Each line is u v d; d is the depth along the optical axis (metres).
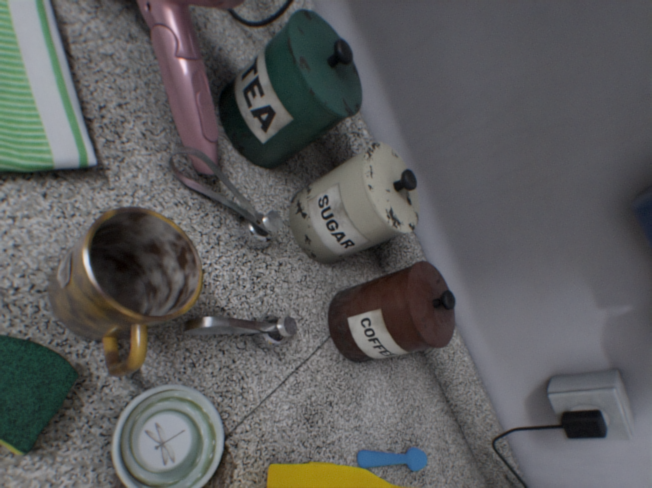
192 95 0.399
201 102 0.404
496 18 0.461
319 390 0.525
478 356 0.693
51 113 0.333
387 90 0.555
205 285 0.432
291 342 0.505
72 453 0.321
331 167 0.624
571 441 0.687
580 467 0.704
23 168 0.320
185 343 0.405
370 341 0.522
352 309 0.529
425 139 0.562
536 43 0.454
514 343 0.649
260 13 0.569
